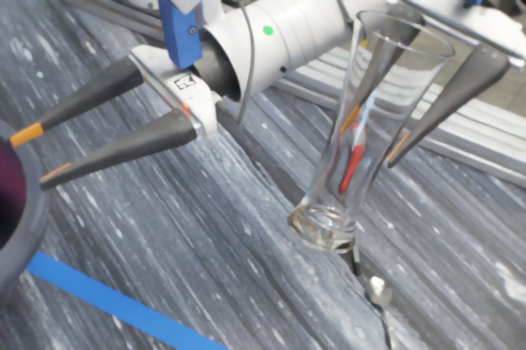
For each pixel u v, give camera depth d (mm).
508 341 1095
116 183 1236
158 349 1045
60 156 1266
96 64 1424
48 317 1065
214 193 1237
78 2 1524
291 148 1317
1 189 1073
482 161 1306
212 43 900
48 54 1433
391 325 1083
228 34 890
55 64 1415
